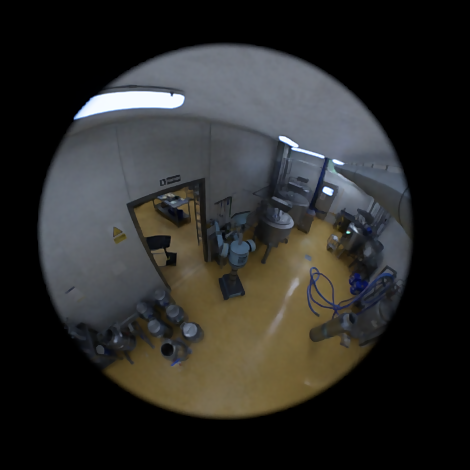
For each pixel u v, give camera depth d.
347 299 2.367
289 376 1.239
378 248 2.077
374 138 0.368
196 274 3.105
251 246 1.987
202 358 1.601
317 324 2.020
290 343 1.791
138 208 5.687
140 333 1.583
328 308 2.284
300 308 2.399
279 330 2.044
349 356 1.159
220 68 0.253
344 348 1.370
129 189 1.198
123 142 0.885
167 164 1.441
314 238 4.531
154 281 2.127
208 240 3.032
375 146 0.468
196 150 1.668
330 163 4.420
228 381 1.270
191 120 1.325
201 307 2.438
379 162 0.766
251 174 3.254
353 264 3.376
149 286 2.062
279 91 0.392
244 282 3.001
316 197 5.603
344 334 1.617
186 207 5.860
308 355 1.509
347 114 0.326
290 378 1.201
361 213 2.888
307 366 1.323
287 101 0.494
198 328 1.705
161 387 1.002
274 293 2.758
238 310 2.431
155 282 2.159
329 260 3.587
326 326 1.515
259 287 2.895
